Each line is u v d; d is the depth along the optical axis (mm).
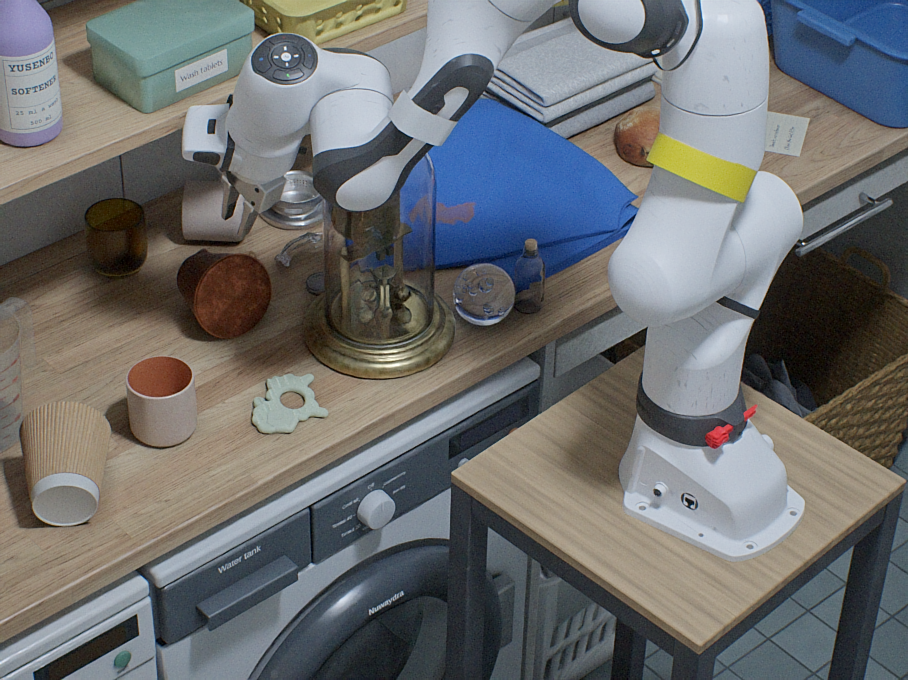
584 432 2527
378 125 2223
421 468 2599
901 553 3634
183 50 2380
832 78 3069
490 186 2865
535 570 2951
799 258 3824
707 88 2092
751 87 2100
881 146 3002
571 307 2686
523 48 2996
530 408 2699
